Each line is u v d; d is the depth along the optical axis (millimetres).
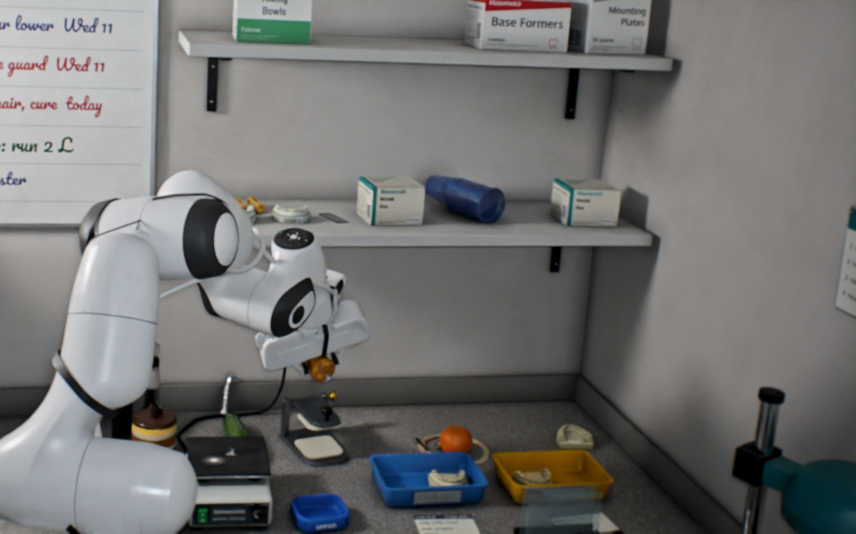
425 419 2304
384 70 2215
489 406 2386
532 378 2413
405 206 2061
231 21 2139
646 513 1959
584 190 2116
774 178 1744
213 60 2140
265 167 2214
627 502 1996
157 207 1392
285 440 2164
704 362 1941
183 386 2271
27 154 2112
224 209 1393
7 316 2184
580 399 2411
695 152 1978
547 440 2234
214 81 2149
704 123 1949
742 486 1821
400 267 2313
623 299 2245
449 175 2289
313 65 2187
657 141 2114
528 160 2314
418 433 2236
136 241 1320
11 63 2070
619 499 2005
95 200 2155
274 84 2181
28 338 2201
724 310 1880
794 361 1689
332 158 2235
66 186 2139
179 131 2167
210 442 1963
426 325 2352
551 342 2415
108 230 1393
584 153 2333
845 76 1579
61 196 2141
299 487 1990
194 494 1255
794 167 1694
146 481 1223
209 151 2186
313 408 2140
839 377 1585
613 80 2299
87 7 2073
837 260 1592
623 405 2239
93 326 1272
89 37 2086
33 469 1234
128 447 1257
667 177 2075
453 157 2282
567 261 2380
